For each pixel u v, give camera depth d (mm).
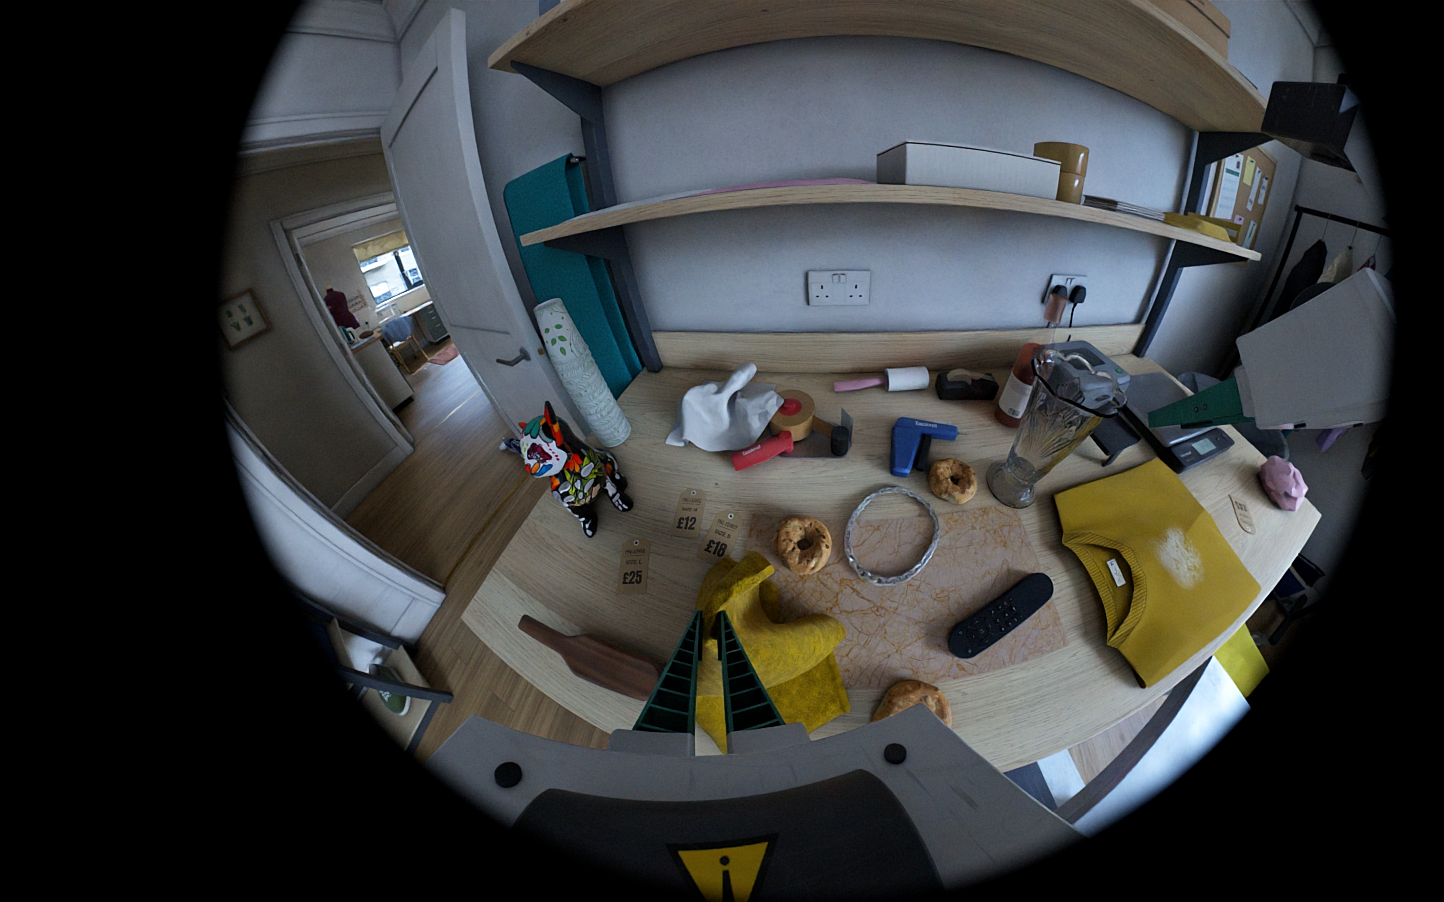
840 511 370
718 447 471
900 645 188
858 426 530
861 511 367
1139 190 405
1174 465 242
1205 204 352
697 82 432
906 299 618
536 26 173
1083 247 504
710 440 483
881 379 608
